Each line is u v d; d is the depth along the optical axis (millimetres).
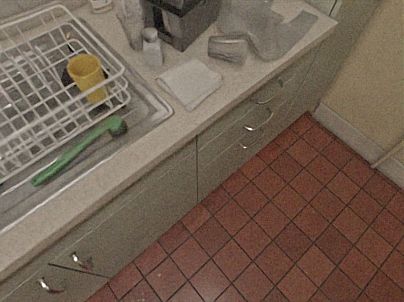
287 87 1070
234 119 908
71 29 849
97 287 1151
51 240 587
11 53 796
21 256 549
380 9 1160
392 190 1594
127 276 1352
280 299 1321
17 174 631
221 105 731
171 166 813
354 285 1357
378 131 1515
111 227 817
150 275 1357
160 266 1377
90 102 690
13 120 698
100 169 637
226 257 1404
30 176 626
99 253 895
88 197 605
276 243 1443
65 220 581
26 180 623
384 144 1535
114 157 652
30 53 803
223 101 737
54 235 582
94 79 619
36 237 563
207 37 849
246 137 1156
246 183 1592
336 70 1463
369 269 1392
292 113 1442
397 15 1130
